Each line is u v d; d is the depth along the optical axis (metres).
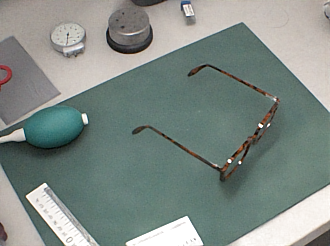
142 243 0.691
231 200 0.733
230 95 0.819
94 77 0.822
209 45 0.866
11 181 0.720
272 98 0.767
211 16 0.905
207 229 0.710
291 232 0.722
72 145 0.755
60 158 0.743
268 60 0.860
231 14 0.911
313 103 0.825
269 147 0.779
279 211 0.731
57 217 0.698
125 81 0.817
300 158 0.774
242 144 0.716
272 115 0.784
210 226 0.712
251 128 0.793
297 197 0.743
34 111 0.784
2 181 0.724
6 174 0.725
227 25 0.897
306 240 0.741
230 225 0.715
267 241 0.713
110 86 0.811
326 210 0.742
